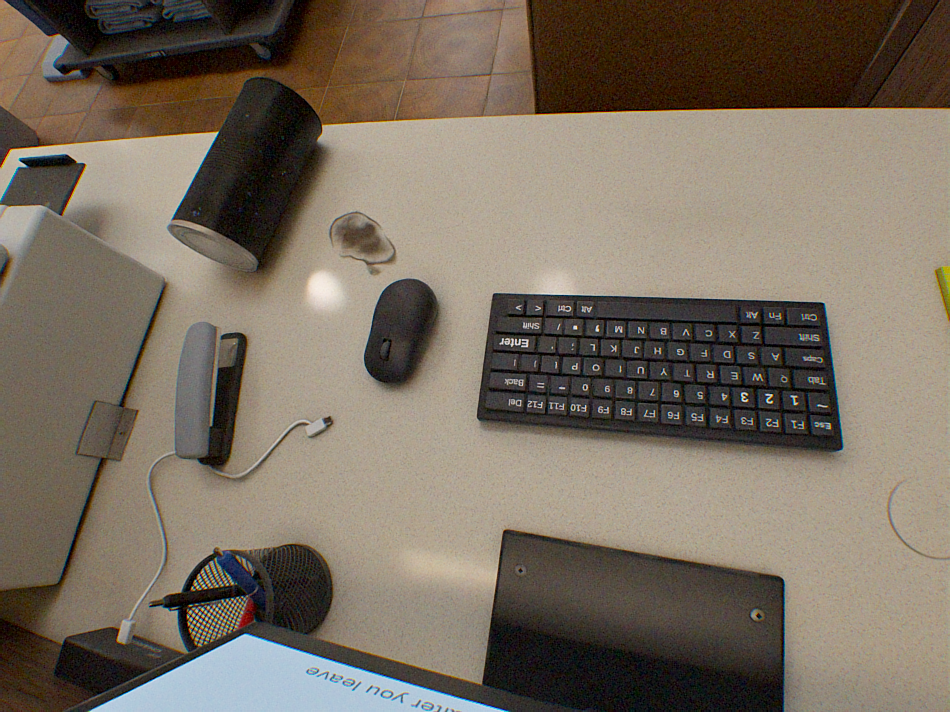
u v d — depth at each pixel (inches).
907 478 13.97
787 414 14.58
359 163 23.00
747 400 14.97
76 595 18.95
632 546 15.11
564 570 14.91
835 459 14.59
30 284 17.16
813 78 22.08
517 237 19.70
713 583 13.88
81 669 15.73
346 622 16.30
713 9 20.64
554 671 14.06
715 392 15.30
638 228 18.62
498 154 21.30
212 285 22.62
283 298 21.39
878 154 17.40
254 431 19.53
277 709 8.57
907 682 12.41
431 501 17.00
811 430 14.29
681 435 15.27
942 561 13.10
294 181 22.01
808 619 13.43
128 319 21.26
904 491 13.88
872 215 16.73
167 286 23.29
